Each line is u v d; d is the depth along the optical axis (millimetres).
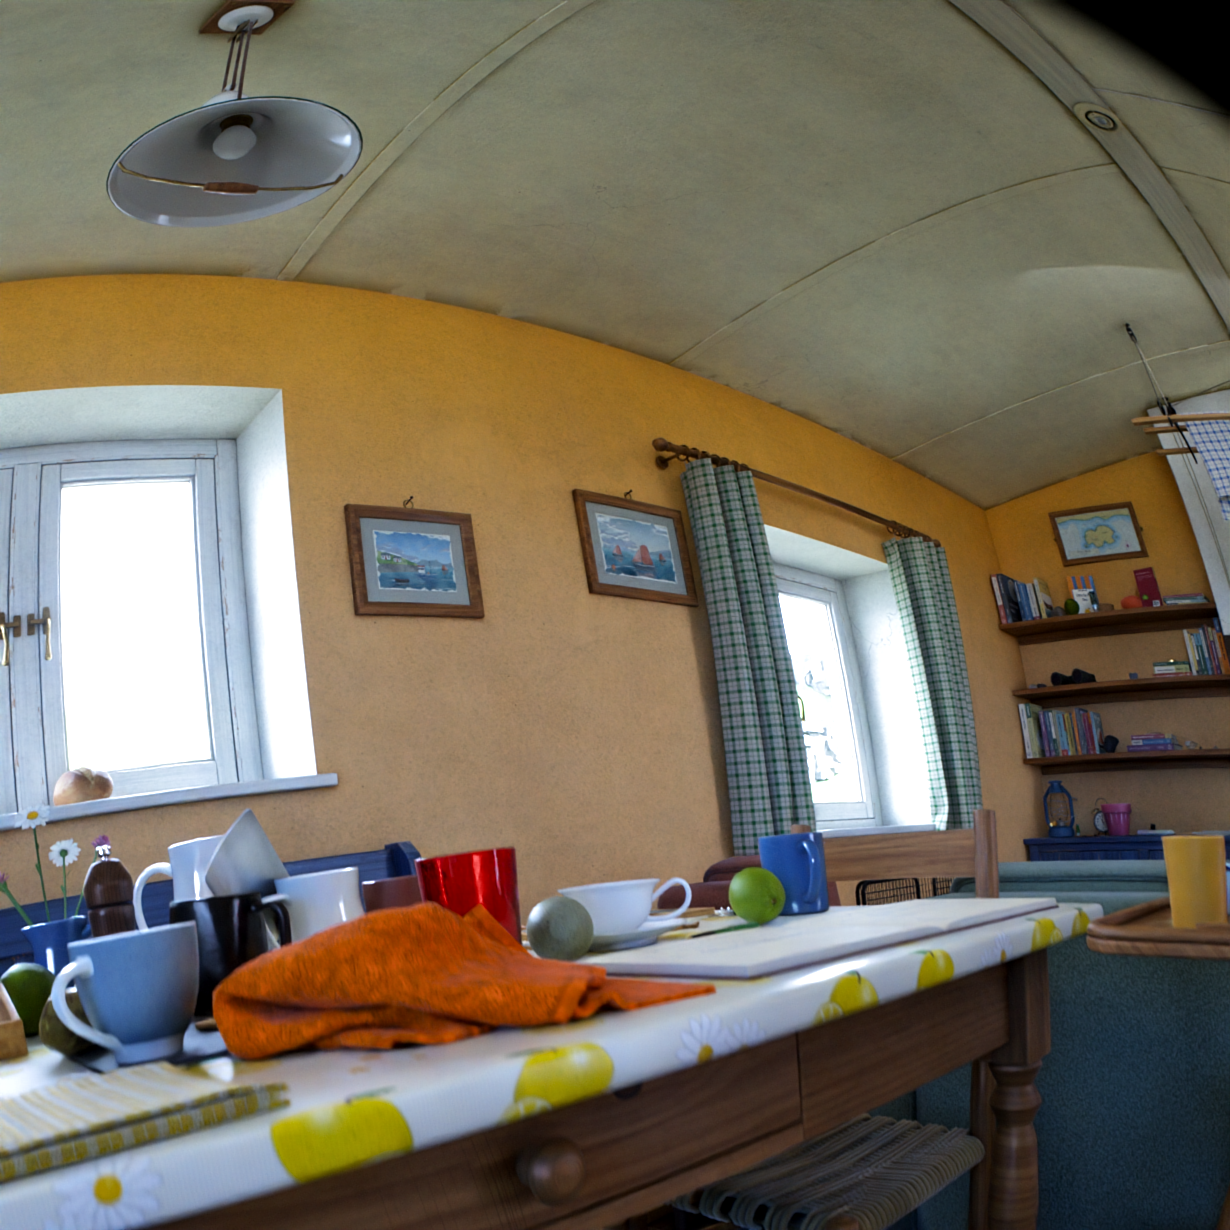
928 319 1921
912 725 3057
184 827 1650
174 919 819
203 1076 497
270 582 1815
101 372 1419
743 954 699
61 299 1321
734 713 2302
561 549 2078
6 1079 638
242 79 612
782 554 2801
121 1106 433
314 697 1771
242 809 1710
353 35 735
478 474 1936
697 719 2345
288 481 1687
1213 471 1618
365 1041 545
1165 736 2907
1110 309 1575
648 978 710
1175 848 649
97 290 1361
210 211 774
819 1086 724
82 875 1551
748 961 655
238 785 1673
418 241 1551
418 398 1830
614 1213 611
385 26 718
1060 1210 1352
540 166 1301
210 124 623
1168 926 741
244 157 704
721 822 2407
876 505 2853
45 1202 343
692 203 1459
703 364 2266
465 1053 503
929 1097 1549
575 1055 484
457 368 1878
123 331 1422
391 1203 519
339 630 1787
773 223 1524
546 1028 546
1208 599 2588
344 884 934
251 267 1513
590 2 654
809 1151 1292
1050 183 999
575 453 2086
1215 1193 1100
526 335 1979
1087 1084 1287
